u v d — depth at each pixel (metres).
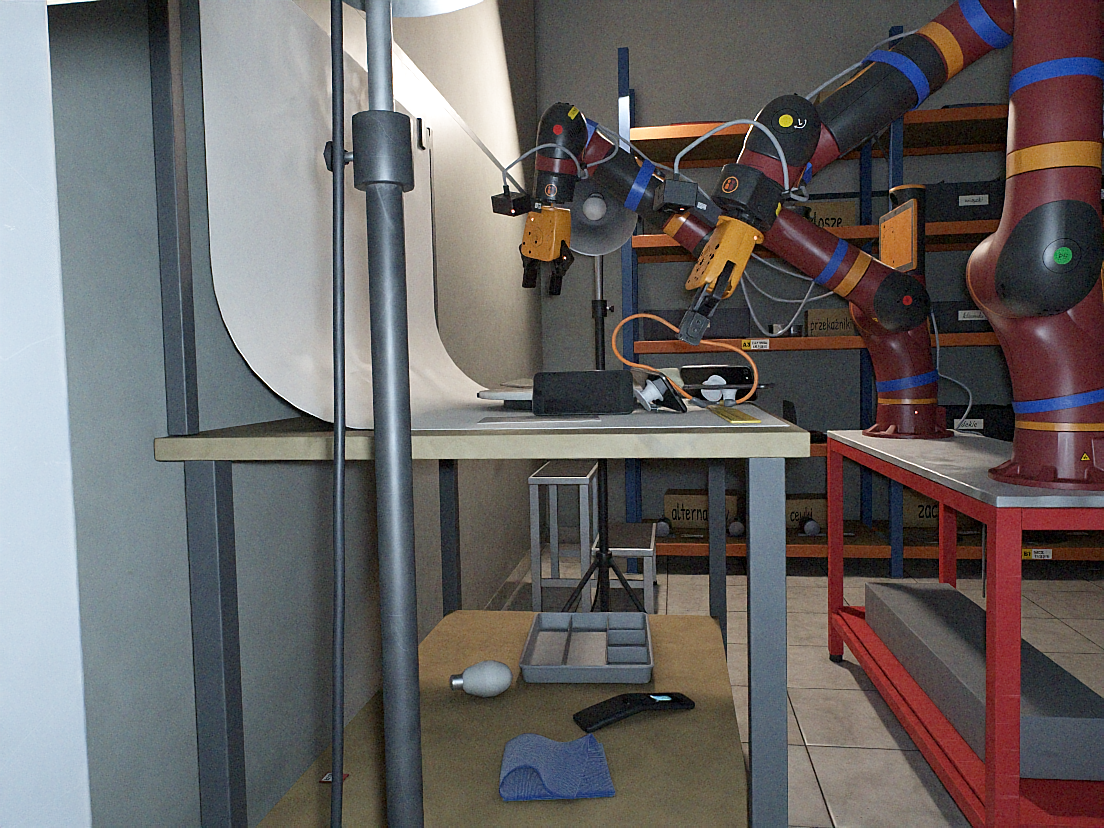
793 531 3.193
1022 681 1.367
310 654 1.269
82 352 0.789
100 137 0.818
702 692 1.334
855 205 3.349
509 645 1.578
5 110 0.149
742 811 0.980
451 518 1.807
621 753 1.132
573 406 1.062
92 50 0.808
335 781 0.495
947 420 2.917
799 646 2.243
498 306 2.681
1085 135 0.971
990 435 2.897
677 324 3.034
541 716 1.256
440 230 2.019
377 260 0.515
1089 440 1.141
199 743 0.884
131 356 0.860
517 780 1.055
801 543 2.982
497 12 2.733
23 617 0.152
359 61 1.506
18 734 0.150
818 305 3.393
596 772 1.069
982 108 2.782
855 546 2.926
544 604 2.688
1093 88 0.972
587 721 1.212
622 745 1.155
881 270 1.712
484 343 2.474
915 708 1.497
